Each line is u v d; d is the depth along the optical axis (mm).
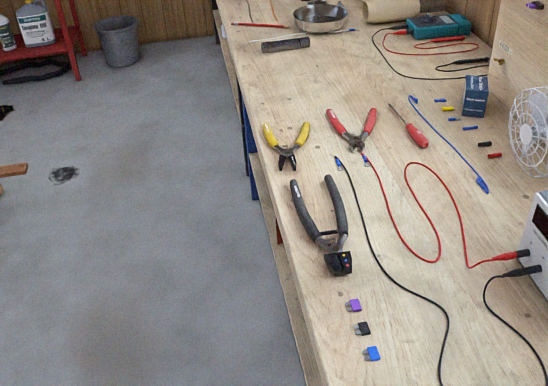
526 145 899
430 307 729
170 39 3814
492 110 1124
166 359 1748
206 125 2876
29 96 3263
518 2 1023
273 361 1726
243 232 2210
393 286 762
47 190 2496
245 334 1814
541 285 729
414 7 1488
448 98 1170
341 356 676
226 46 3066
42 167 2647
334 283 772
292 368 1702
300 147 1041
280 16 1595
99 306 1934
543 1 945
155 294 1969
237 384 1665
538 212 710
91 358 1759
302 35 1474
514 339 680
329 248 807
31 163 2680
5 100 3243
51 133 2899
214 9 3559
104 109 3074
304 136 1051
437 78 1240
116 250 2159
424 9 1508
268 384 1661
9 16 3501
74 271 2077
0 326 1875
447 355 668
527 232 747
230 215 2296
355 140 1033
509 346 672
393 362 665
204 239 2187
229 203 2358
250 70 1318
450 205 892
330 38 1450
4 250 2186
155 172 2565
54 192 2481
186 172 2552
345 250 823
